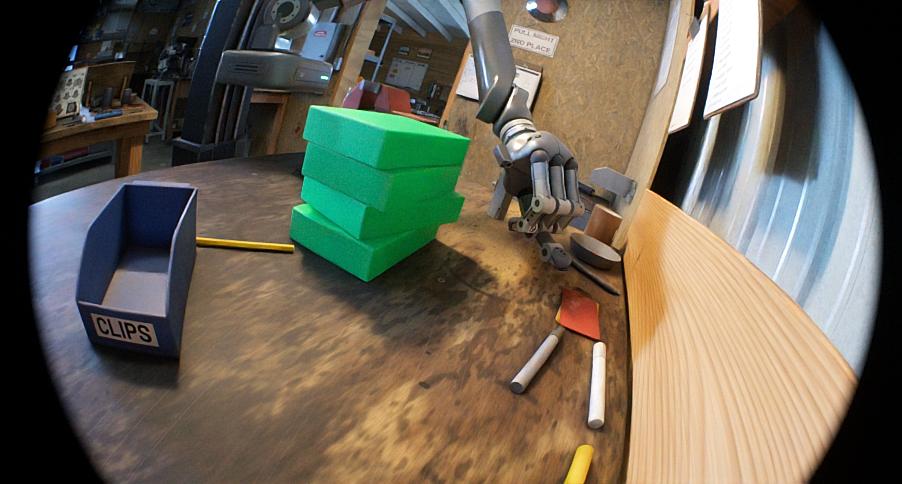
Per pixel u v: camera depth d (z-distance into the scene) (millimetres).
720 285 214
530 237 493
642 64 1535
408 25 5893
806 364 68
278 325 259
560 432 246
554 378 315
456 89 2033
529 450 221
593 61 1657
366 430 200
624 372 354
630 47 1535
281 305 283
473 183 1021
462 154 478
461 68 1987
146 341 149
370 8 2168
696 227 329
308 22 584
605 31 1570
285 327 260
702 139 787
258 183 513
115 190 293
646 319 391
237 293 269
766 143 346
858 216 96
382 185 338
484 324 371
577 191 472
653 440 194
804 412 53
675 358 244
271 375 208
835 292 122
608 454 227
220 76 527
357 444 186
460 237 586
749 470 69
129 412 102
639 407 263
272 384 201
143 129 1018
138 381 128
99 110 730
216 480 110
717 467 97
